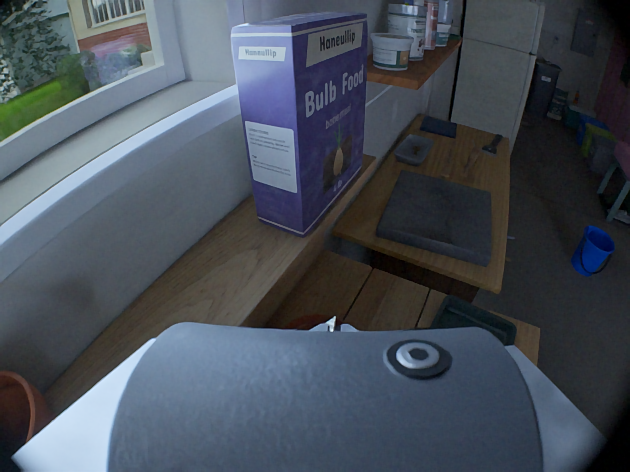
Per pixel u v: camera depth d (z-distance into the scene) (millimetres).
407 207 849
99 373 265
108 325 312
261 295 342
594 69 3202
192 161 362
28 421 191
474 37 2199
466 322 596
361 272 722
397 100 1055
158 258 359
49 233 199
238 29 269
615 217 2084
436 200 868
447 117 2842
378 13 686
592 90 3392
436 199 872
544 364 1295
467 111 2640
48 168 245
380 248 798
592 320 1426
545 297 1612
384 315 631
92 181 223
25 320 217
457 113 2706
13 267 175
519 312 1562
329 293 682
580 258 1642
